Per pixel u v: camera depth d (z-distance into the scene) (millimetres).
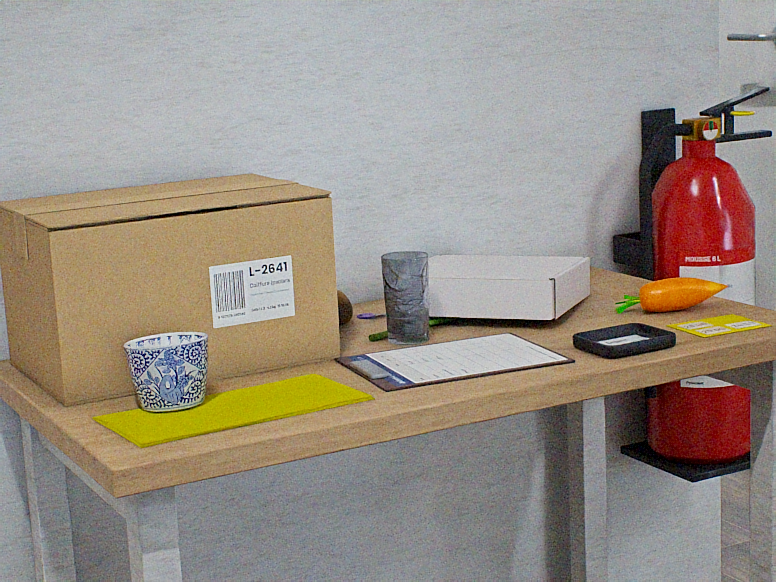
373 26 2006
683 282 1894
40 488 1808
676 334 1792
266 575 2059
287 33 1949
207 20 1894
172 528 1465
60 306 1588
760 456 1848
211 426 1499
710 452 2188
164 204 1679
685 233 2130
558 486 2274
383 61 2021
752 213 2154
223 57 1912
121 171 1872
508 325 1879
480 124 2109
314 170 1998
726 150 4002
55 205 1706
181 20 1878
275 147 1966
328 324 1743
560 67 2157
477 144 2111
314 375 1675
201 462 1435
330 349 1750
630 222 2260
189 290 1654
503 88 2117
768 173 3871
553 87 2157
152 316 1639
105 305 1611
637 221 2266
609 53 2194
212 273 1664
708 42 2277
